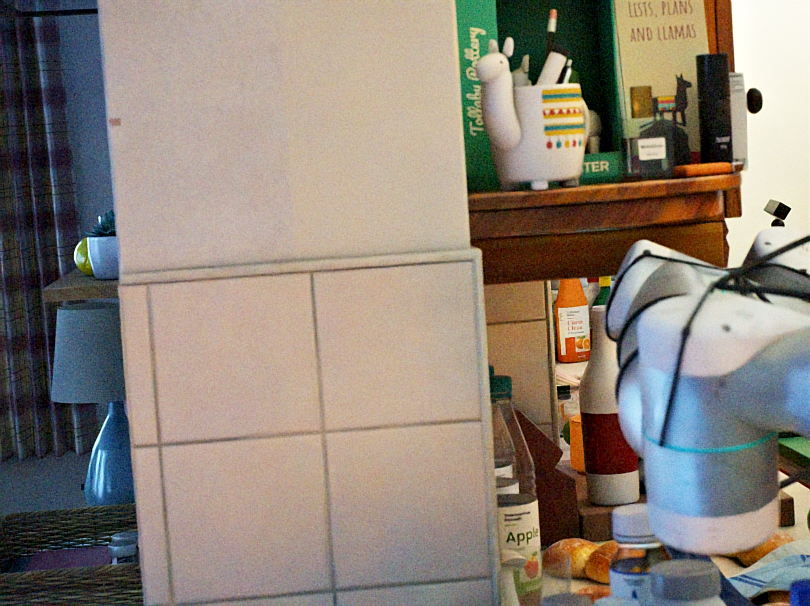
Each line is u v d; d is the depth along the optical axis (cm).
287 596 162.6
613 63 176.8
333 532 162.3
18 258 391.3
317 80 159.3
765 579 214.2
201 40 158.2
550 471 236.5
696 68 178.8
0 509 400.2
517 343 248.5
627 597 143.2
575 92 164.6
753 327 123.0
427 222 161.3
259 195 159.8
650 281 159.3
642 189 167.2
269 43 158.7
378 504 162.4
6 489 399.9
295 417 161.1
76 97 393.7
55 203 383.1
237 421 160.6
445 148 160.9
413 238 161.3
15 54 385.5
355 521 162.4
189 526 161.1
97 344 315.1
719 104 177.6
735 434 124.3
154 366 159.7
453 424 162.4
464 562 163.5
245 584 162.0
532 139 163.0
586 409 243.9
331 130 159.8
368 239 161.0
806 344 122.3
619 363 154.1
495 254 186.9
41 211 385.8
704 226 188.6
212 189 159.4
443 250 161.7
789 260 168.3
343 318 160.7
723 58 177.4
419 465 162.4
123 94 158.0
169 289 159.1
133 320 159.0
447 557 163.4
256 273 159.5
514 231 165.0
